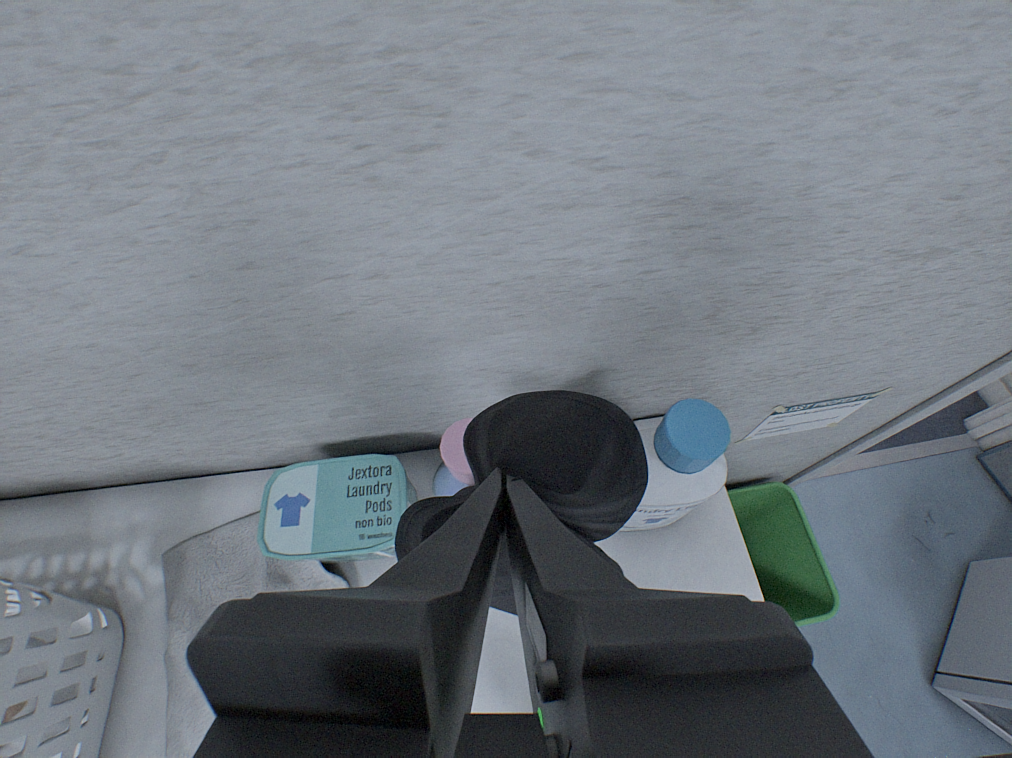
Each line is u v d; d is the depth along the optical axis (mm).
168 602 480
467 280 313
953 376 634
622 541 501
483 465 140
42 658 358
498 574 158
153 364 345
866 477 1359
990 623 991
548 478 118
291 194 230
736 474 1014
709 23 178
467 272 306
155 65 163
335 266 283
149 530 534
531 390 479
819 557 961
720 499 518
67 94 166
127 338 311
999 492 1294
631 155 237
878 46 191
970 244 339
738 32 182
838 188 271
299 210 240
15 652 334
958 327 480
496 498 101
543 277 321
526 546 82
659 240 300
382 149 215
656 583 473
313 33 164
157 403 400
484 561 88
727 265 332
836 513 1306
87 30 148
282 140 202
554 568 73
